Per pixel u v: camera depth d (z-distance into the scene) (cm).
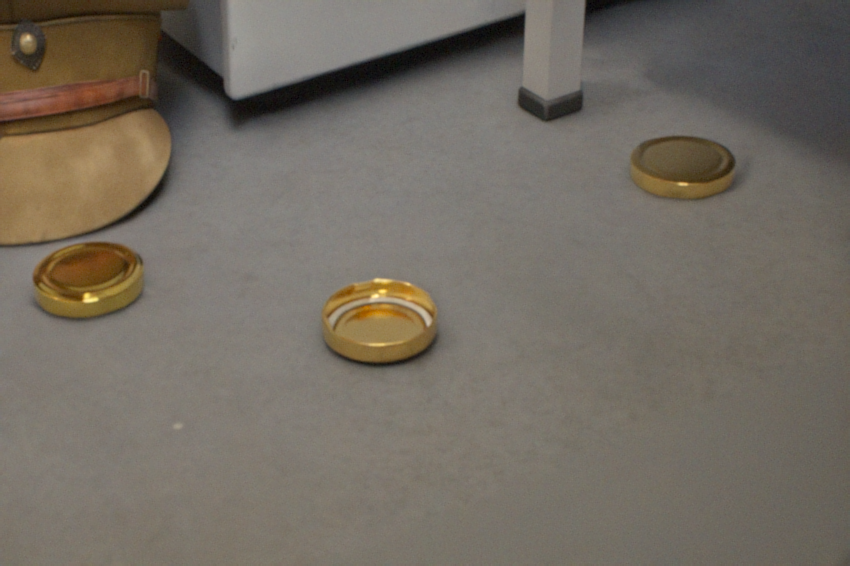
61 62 107.3
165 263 103.1
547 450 84.8
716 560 34.7
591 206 106.9
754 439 38.2
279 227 106.5
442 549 35.3
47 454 86.4
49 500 83.0
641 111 118.7
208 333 95.8
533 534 35.6
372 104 122.0
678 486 36.8
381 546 35.5
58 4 106.1
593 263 100.7
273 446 86.1
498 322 95.5
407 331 94.6
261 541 79.5
